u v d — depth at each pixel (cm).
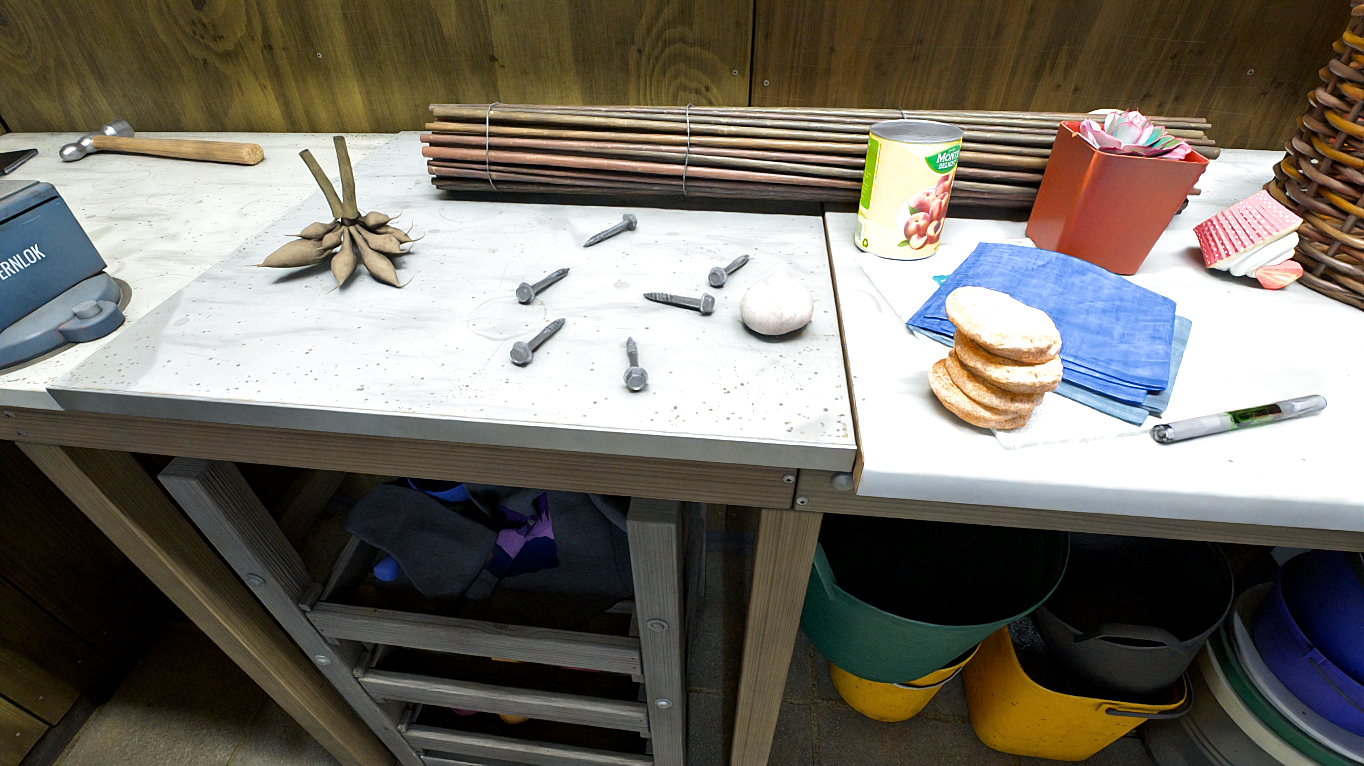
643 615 59.5
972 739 110.2
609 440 40.1
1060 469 35.6
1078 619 101.0
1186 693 94.9
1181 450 36.5
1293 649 78.8
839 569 107.9
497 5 76.5
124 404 43.9
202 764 108.4
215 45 83.5
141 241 63.2
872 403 40.3
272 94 87.1
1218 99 73.3
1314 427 37.8
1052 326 34.5
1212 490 34.5
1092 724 94.8
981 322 34.7
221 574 68.0
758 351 45.8
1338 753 76.0
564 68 80.5
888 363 43.5
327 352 46.7
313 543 145.7
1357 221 46.4
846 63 76.1
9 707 100.1
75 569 110.5
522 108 63.4
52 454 50.7
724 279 52.4
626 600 74.9
